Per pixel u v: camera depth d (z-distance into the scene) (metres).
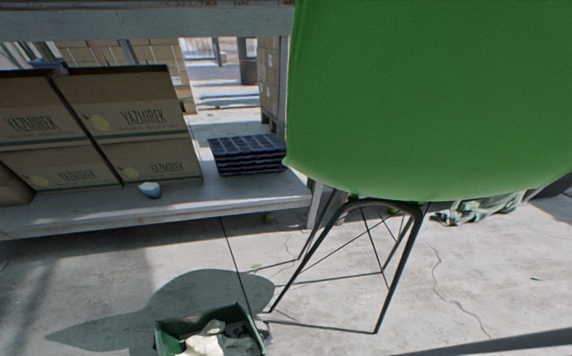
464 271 0.862
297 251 0.943
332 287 0.817
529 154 0.236
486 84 0.190
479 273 0.854
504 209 1.076
